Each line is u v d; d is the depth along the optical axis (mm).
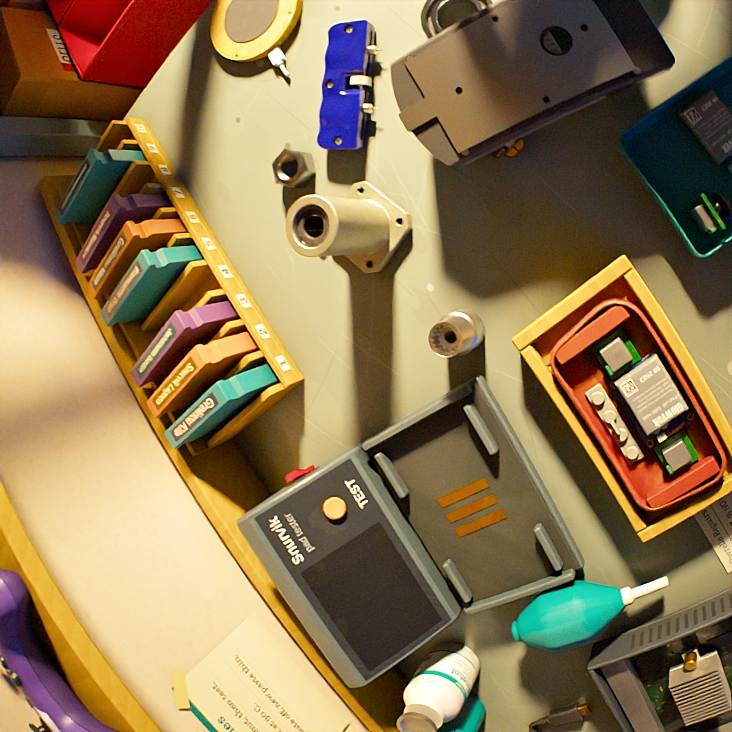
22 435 374
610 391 331
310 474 417
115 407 464
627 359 311
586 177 322
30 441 377
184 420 423
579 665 408
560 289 350
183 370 409
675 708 361
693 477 305
